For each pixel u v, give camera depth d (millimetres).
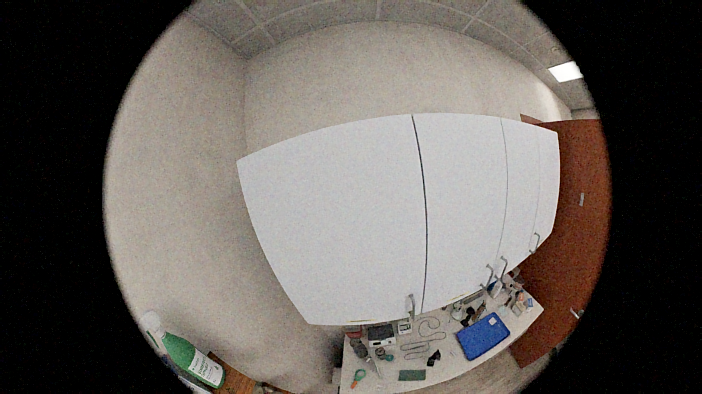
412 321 719
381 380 335
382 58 477
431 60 461
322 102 536
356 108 540
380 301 355
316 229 307
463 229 302
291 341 487
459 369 242
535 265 455
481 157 262
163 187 150
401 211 294
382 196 289
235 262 402
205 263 264
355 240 310
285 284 351
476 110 507
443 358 364
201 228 287
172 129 157
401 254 317
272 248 324
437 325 616
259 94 518
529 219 294
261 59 462
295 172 282
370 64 488
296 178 285
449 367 287
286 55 467
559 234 266
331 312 373
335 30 429
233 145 482
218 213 378
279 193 292
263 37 342
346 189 287
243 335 261
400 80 503
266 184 289
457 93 496
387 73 497
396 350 528
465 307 652
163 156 141
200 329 117
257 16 181
